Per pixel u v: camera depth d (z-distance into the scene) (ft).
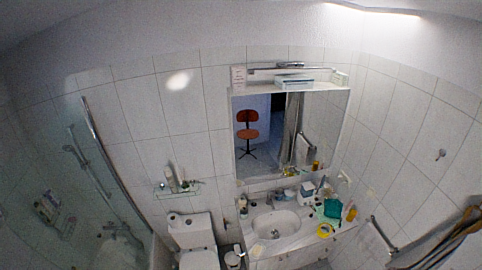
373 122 3.509
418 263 1.816
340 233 4.023
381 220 3.334
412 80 2.359
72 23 1.992
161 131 3.509
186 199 4.675
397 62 2.588
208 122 3.646
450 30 1.398
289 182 5.205
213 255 4.834
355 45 3.381
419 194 2.386
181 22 2.571
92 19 2.097
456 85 1.552
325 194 5.056
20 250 1.616
